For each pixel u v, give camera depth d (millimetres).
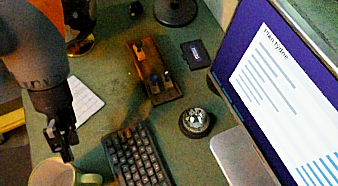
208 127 702
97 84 782
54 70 442
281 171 507
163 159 679
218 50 583
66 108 539
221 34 904
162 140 704
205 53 840
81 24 676
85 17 675
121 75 802
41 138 692
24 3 376
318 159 407
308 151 421
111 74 802
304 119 407
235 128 719
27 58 410
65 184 636
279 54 413
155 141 702
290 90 415
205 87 795
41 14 394
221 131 726
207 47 873
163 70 813
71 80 772
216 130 726
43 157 668
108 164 667
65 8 634
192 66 812
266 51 438
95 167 662
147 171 641
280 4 386
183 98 772
